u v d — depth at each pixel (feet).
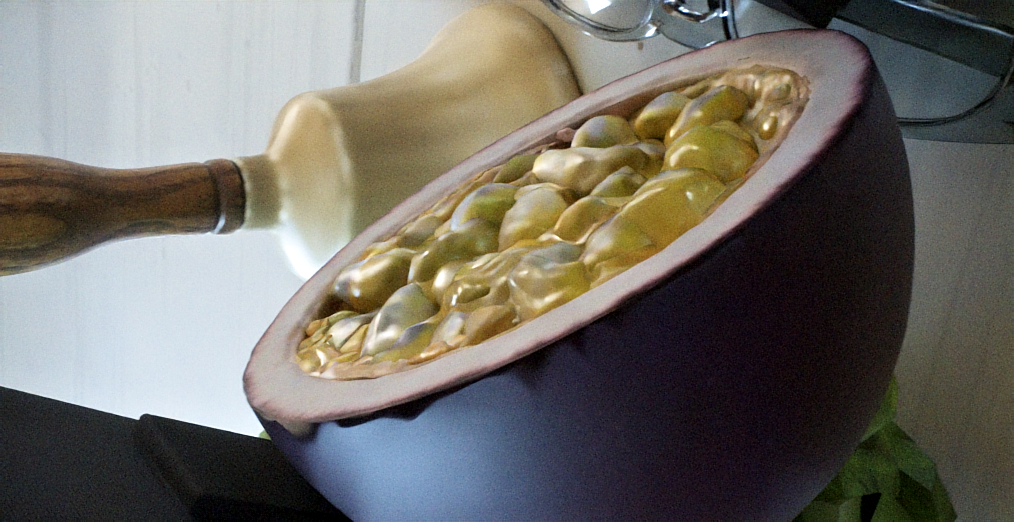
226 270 1.650
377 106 0.953
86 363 2.357
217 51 1.574
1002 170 0.652
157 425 0.325
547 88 0.946
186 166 0.934
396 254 0.330
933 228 0.693
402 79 0.982
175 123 1.746
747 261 0.241
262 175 0.948
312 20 1.328
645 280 0.243
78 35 2.106
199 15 1.611
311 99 0.958
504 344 0.254
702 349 0.244
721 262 0.240
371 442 0.268
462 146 0.950
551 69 0.948
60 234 0.877
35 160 0.877
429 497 0.272
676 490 0.262
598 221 0.285
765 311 0.246
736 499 0.270
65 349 2.487
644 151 0.317
